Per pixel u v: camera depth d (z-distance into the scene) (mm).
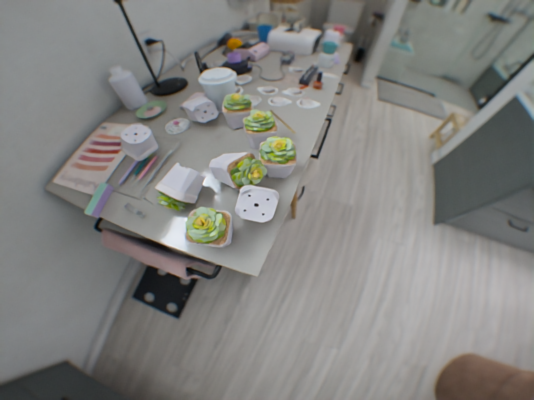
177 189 362
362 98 1740
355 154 1413
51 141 421
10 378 337
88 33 344
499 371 512
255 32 911
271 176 443
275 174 433
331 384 774
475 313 895
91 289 731
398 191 1282
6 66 231
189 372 801
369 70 1628
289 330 922
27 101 312
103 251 769
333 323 934
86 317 712
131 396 701
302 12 1657
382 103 1719
